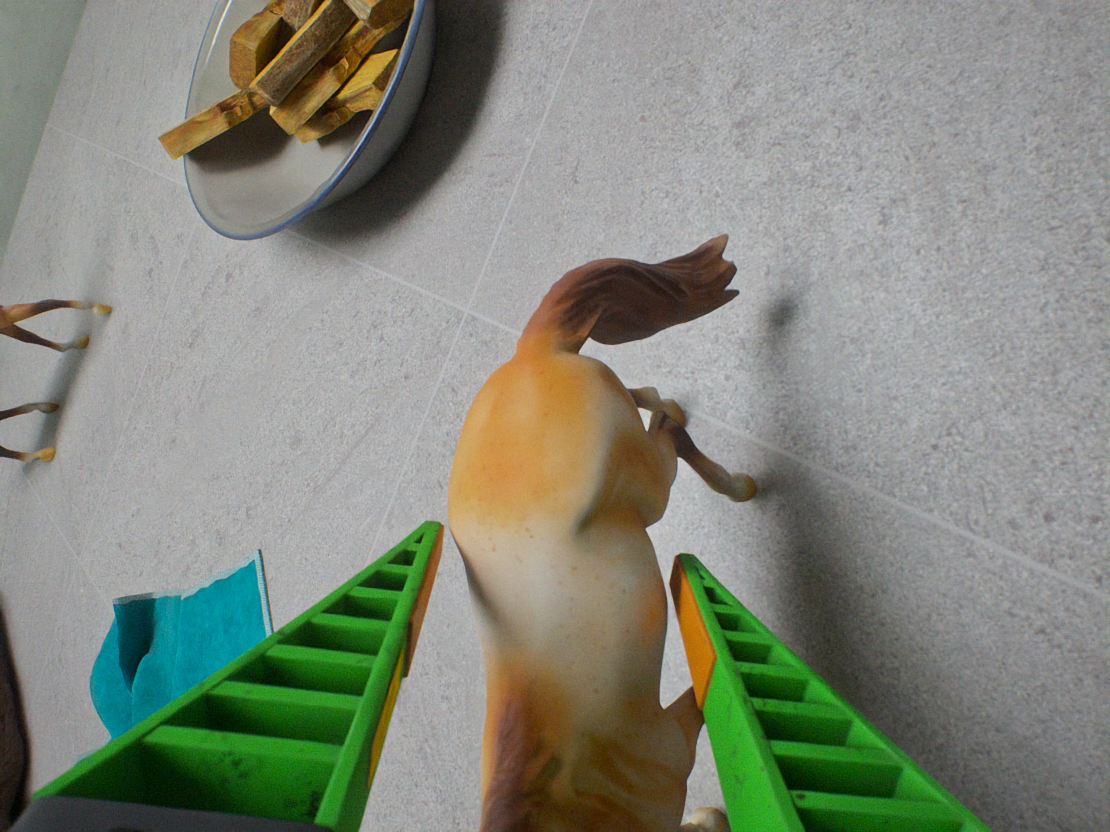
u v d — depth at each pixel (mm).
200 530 476
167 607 480
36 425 673
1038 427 215
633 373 300
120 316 599
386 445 382
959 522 223
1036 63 230
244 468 457
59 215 722
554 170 343
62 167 739
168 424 523
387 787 345
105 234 645
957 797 213
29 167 837
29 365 707
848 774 121
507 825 141
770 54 286
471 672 326
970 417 226
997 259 228
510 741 153
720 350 279
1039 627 207
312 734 114
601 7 341
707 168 294
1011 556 214
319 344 430
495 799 145
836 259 258
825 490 248
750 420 268
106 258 635
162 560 500
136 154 632
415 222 396
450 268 374
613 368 306
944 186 241
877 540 236
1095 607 201
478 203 369
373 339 401
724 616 162
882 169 253
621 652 166
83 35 766
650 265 230
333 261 435
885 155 253
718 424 275
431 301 379
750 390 270
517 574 164
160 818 88
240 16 467
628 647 166
